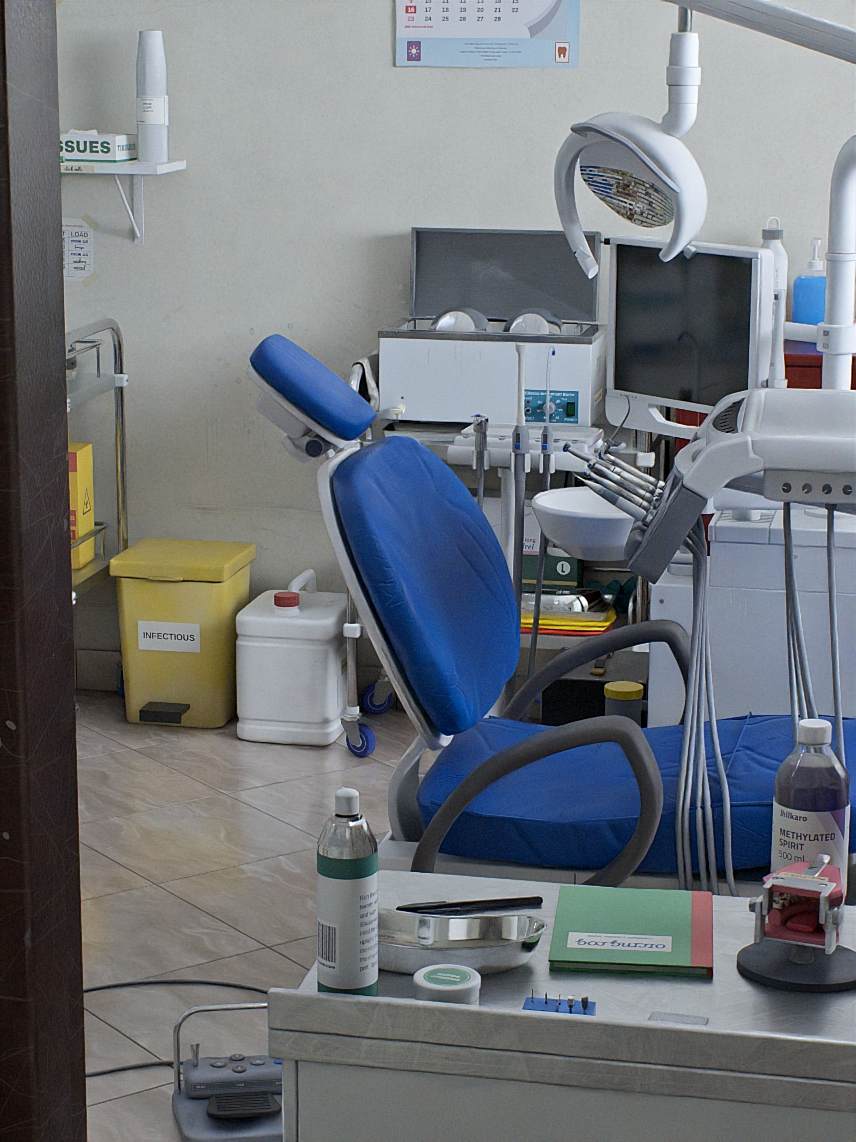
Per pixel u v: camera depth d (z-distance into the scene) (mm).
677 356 4511
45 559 592
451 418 5582
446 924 2354
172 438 6061
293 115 5827
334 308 5905
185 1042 4134
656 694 4377
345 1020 2167
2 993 601
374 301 5881
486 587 4142
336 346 5924
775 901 2319
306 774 5562
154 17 5847
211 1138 3741
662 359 4541
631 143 4168
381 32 5742
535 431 4728
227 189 5898
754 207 5648
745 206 5652
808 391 4078
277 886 4861
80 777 5535
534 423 5545
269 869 4955
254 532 6068
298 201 5868
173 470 6078
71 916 658
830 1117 2102
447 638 3801
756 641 4319
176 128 5893
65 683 645
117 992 4340
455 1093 2170
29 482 579
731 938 2399
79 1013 668
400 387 5592
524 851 3823
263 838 5137
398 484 3974
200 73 5852
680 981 2294
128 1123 3836
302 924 4662
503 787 3923
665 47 5614
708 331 4444
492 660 4048
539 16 5656
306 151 5839
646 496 3962
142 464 6091
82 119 5937
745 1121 2119
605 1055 2122
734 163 5636
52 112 615
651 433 5401
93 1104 3903
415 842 4022
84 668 6227
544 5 5648
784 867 2327
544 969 2321
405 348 5570
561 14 5645
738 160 5633
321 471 3925
